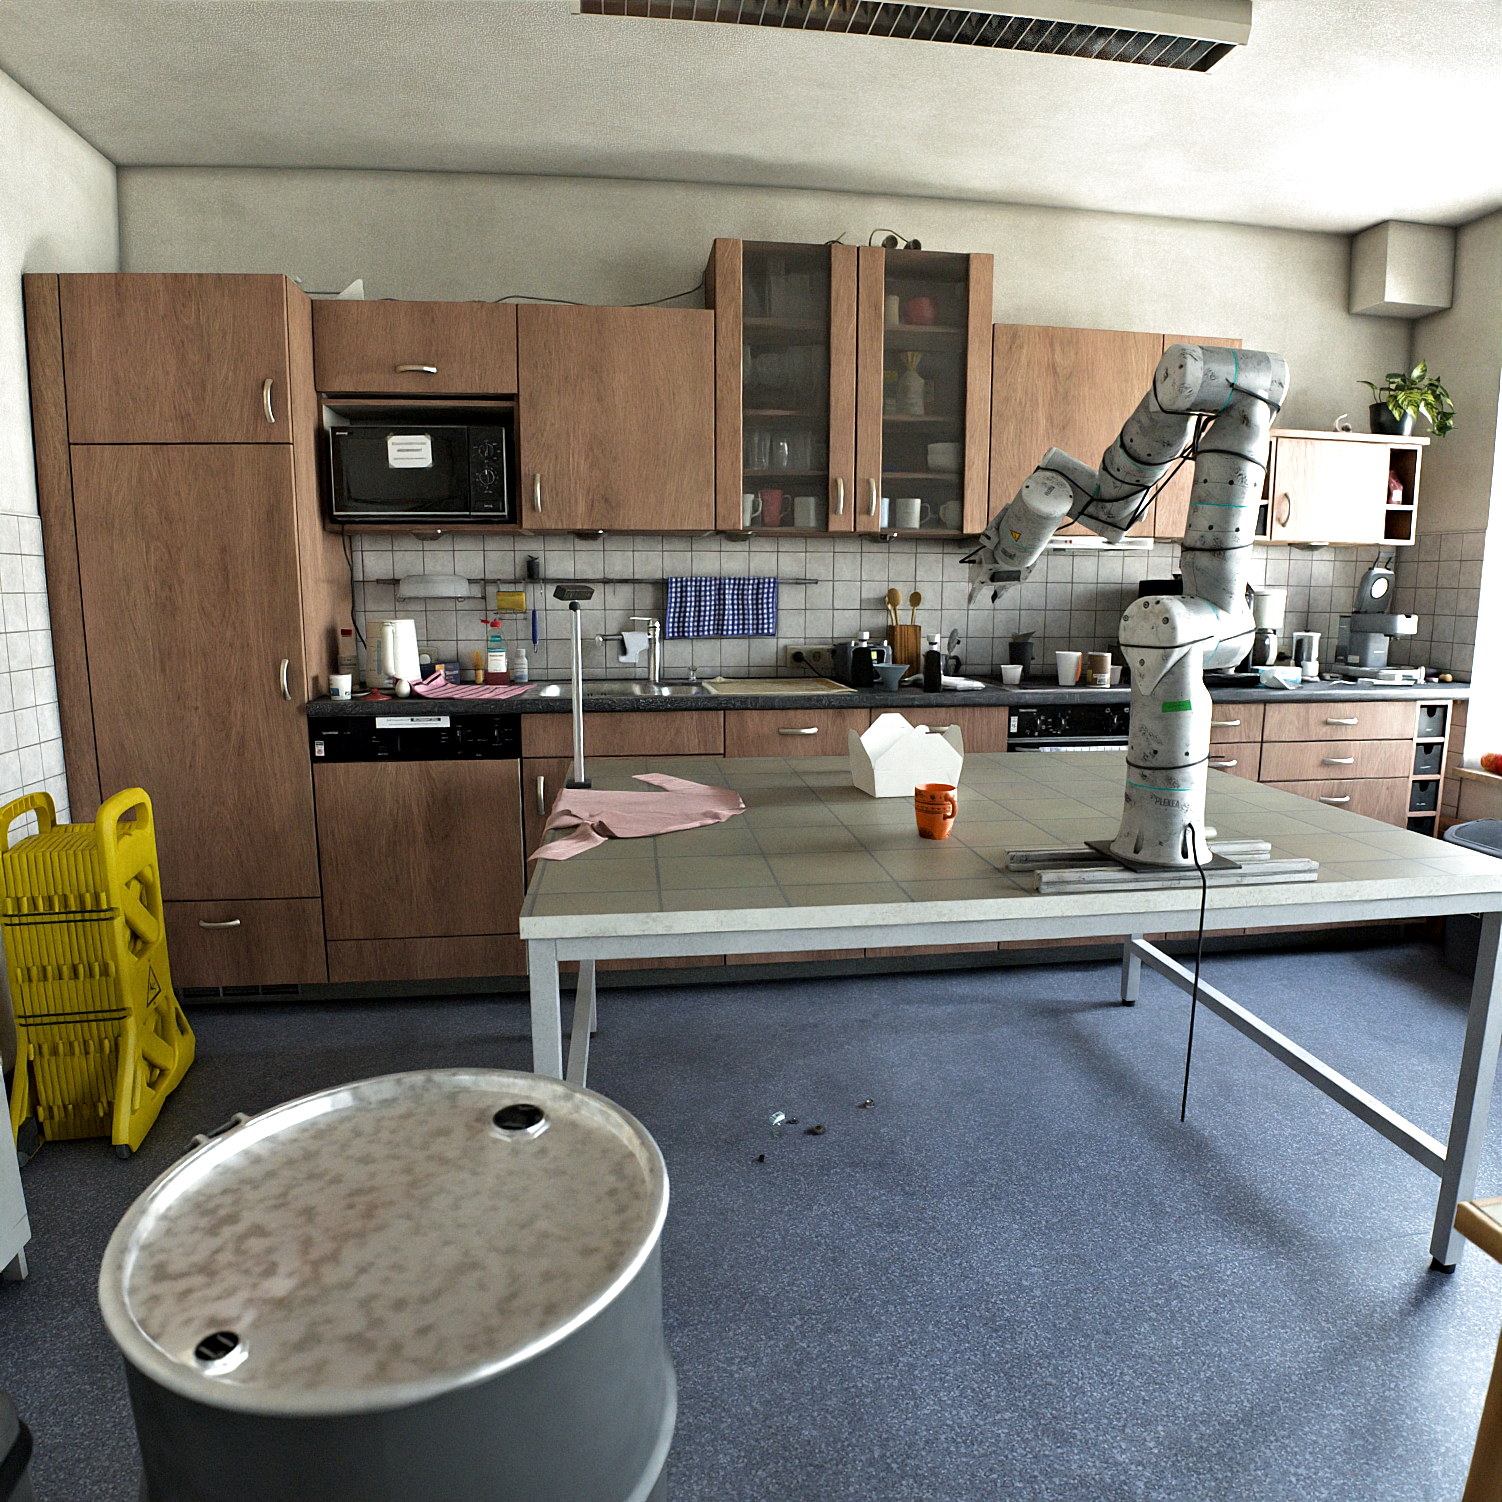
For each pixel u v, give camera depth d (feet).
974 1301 5.593
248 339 8.377
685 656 11.243
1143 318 11.378
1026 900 4.863
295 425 8.671
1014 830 6.224
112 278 8.136
